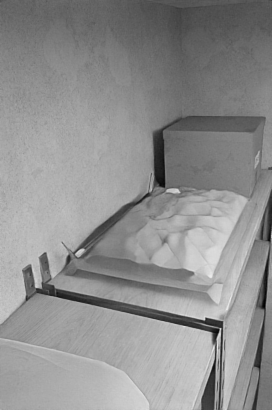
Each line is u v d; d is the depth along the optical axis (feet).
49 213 2.863
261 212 3.982
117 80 3.637
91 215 3.435
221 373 2.491
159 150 4.846
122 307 2.635
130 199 4.179
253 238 3.492
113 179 3.760
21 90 2.465
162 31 4.540
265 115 5.107
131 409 1.571
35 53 2.550
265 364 6.479
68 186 3.056
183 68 5.303
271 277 5.884
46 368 1.722
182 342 2.239
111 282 2.854
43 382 1.641
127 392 1.632
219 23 4.931
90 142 3.297
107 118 3.531
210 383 2.461
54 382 1.635
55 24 2.709
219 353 2.322
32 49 2.519
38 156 2.682
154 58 4.401
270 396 6.673
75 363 1.745
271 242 5.689
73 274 2.986
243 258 3.082
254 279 4.695
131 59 3.865
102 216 3.627
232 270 2.926
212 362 2.182
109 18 3.386
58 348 2.245
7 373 1.695
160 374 2.027
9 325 2.459
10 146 2.424
